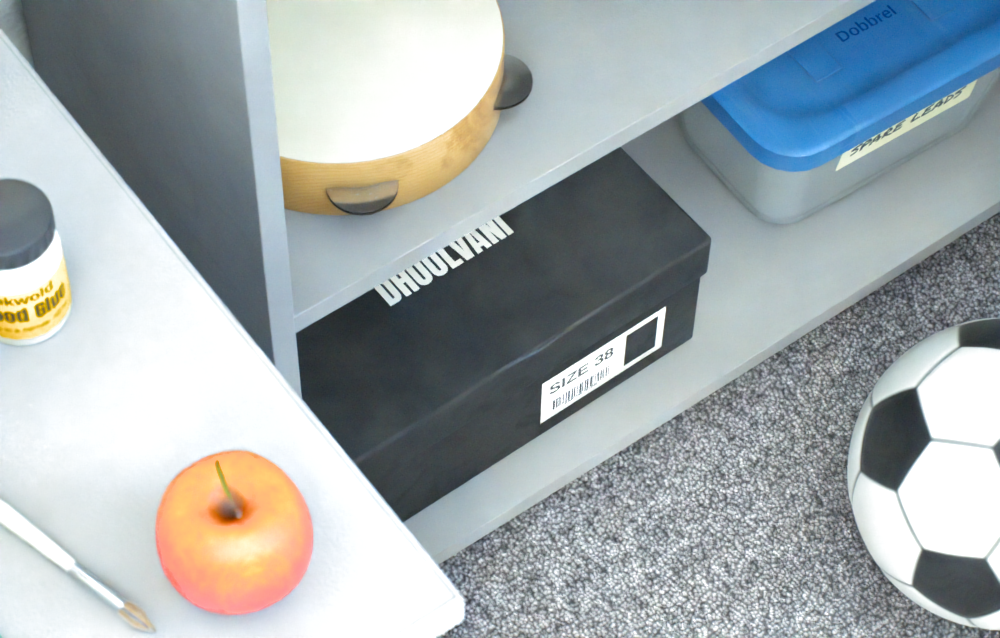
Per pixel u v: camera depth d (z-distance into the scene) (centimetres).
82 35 143.9
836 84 182.2
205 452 102.4
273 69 148.6
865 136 180.6
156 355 105.1
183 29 128.0
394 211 148.7
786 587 183.6
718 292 187.9
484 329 171.2
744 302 187.5
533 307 172.3
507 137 152.1
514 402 174.3
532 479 178.5
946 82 182.1
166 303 106.6
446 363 169.6
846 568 184.5
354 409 167.4
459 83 148.1
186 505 94.7
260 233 134.1
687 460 189.7
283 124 146.2
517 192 150.0
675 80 154.8
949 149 196.1
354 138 145.7
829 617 182.2
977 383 168.5
